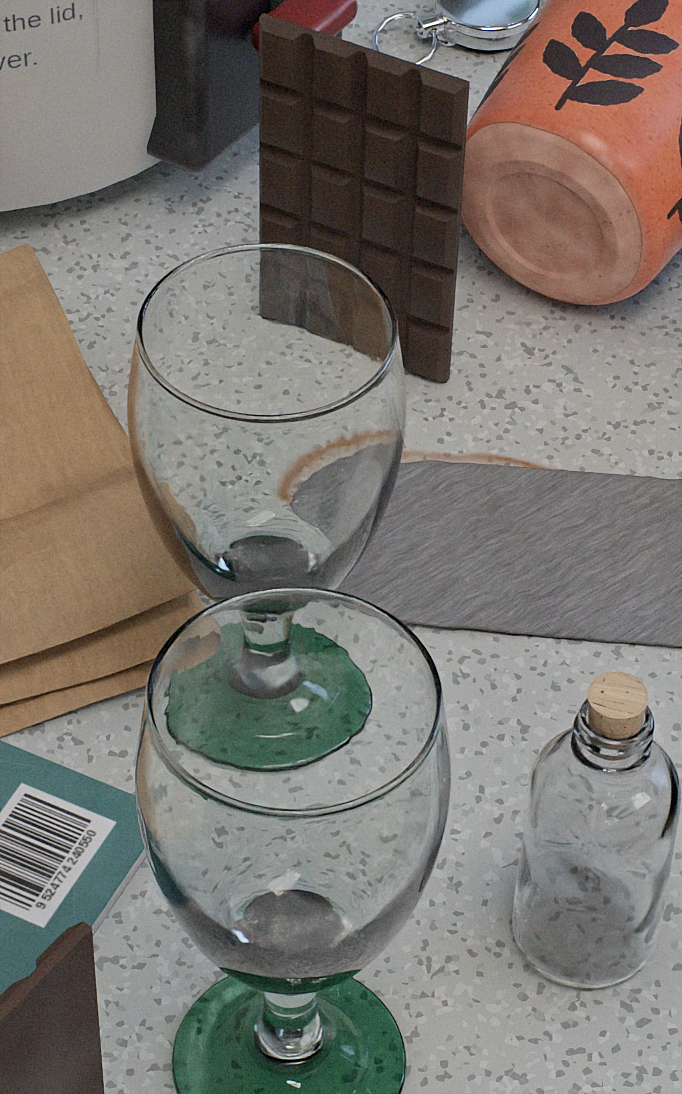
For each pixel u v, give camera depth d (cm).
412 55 102.1
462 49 102.5
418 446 87.8
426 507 85.4
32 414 85.9
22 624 79.3
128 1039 72.1
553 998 73.3
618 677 67.8
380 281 87.8
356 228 87.1
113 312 91.9
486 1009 73.0
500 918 75.1
